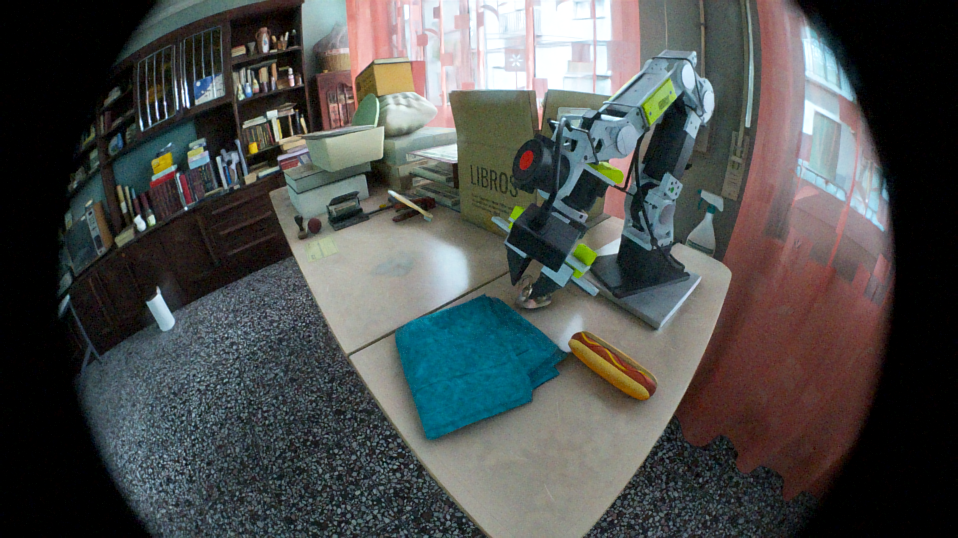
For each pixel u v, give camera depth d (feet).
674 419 3.282
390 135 3.683
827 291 1.474
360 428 3.508
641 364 1.311
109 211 3.803
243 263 6.640
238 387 3.849
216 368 4.119
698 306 1.621
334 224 2.767
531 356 1.329
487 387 1.153
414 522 2.494
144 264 4.433
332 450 3.189
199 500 2.044
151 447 2.356
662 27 2.081
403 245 2.404
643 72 1.229
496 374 1.212
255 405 3.614
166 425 2.840
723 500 2.098
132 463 1.860
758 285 2.058
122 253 3.831
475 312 1.533
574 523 0.750
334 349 4.720
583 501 0.815
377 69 3.200
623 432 1.028
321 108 6.916
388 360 1.417
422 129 4.219
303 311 5.565
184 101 4.111
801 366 1.753
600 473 0.897
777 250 1.790
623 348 1.411
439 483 0.921
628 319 1.585
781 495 1.701
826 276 1.459
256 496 2.420
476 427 1.113
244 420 3.352
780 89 1.252
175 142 4.877
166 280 5.033
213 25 3.589
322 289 1.931
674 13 1.881
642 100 1.120
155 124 3.741
